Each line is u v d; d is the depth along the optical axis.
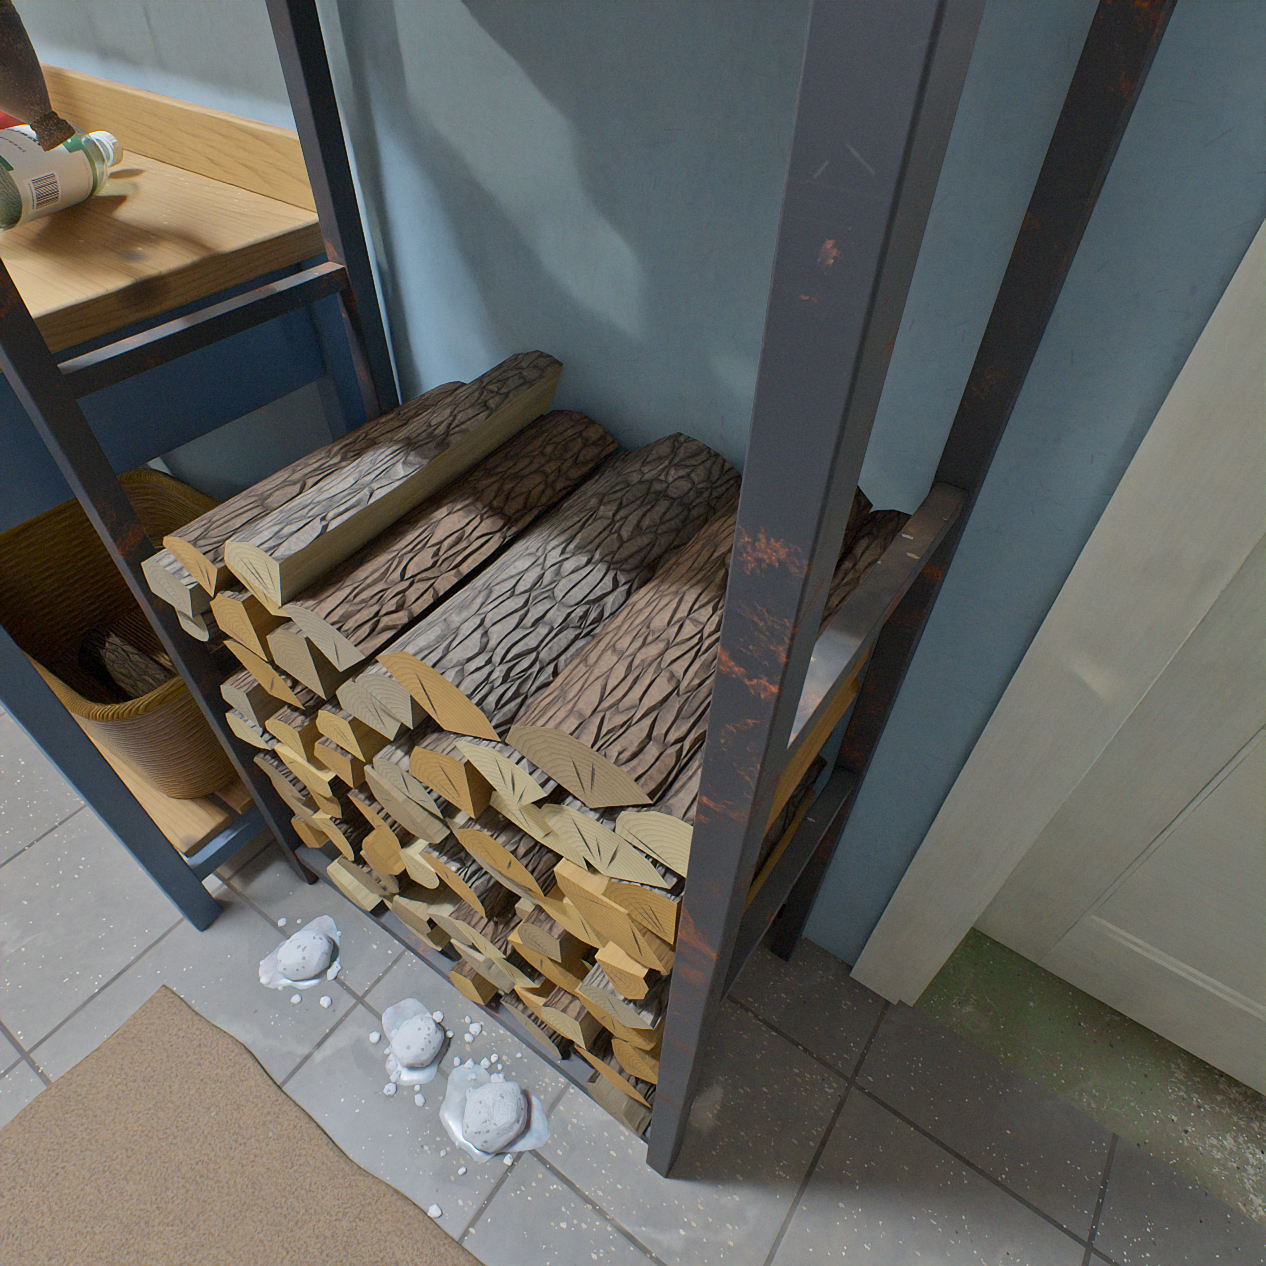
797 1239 0.922
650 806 0.444
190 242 0.772
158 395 0.785
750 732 0.334
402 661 0.514
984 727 0.742
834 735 0.872
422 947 1.049
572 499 0.688
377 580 0.591
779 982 1.127
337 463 0.720
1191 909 0.934
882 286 0.199
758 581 0.280
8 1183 0.936
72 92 0.964
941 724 0.771
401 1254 0.897
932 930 0.954
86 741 0.873
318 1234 0.908
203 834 1.135
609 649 0.502
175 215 0.822
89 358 0.663
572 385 0.793
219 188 0.883
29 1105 0.990
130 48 0.884
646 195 0.625
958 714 0.751
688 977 0.535
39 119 0.556
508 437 0.746
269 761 0.915
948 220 0.513
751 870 0.447
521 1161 0.969
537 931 0.706
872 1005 1.108
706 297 0.647
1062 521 0.585
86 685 1.304
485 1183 0.953
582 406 0.802
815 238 0.198
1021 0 0.430
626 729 0.450
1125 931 1.016
